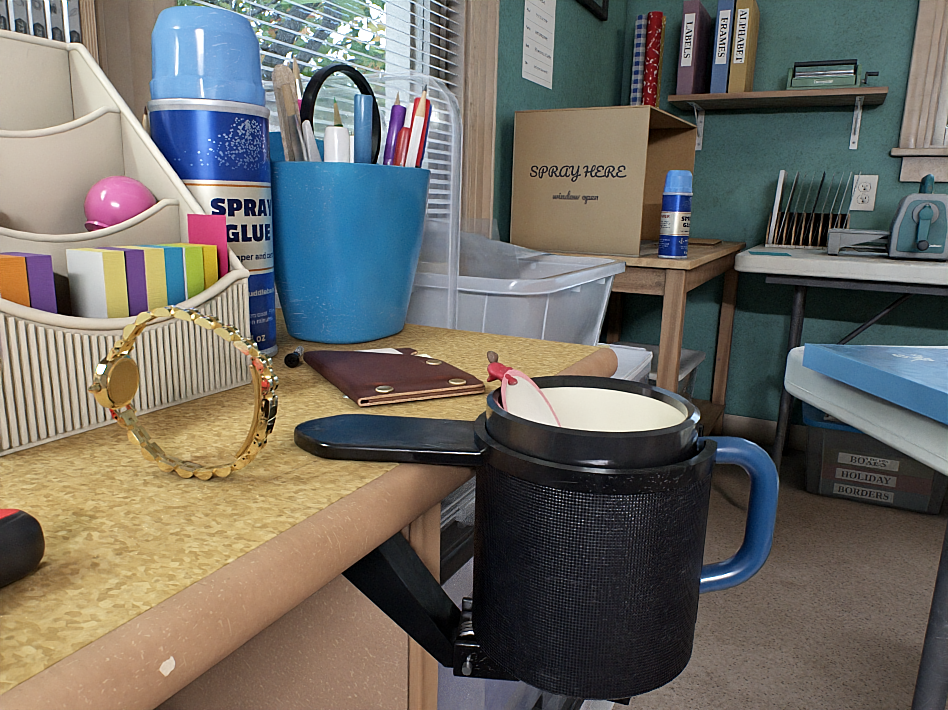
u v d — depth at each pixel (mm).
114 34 795
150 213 358
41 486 237
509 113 1782
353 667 376
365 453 266
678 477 236
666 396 288
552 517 240
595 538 237
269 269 424
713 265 2019
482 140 1636
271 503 229
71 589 176
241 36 385
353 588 365
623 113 1585
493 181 1698
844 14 2245
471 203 1631
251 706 423
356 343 484
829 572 1682
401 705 365
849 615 1505
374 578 285
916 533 1897
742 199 2487
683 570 251
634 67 2435
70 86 395
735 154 2471
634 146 1585
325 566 212
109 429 297
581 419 313
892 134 2244
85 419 290
